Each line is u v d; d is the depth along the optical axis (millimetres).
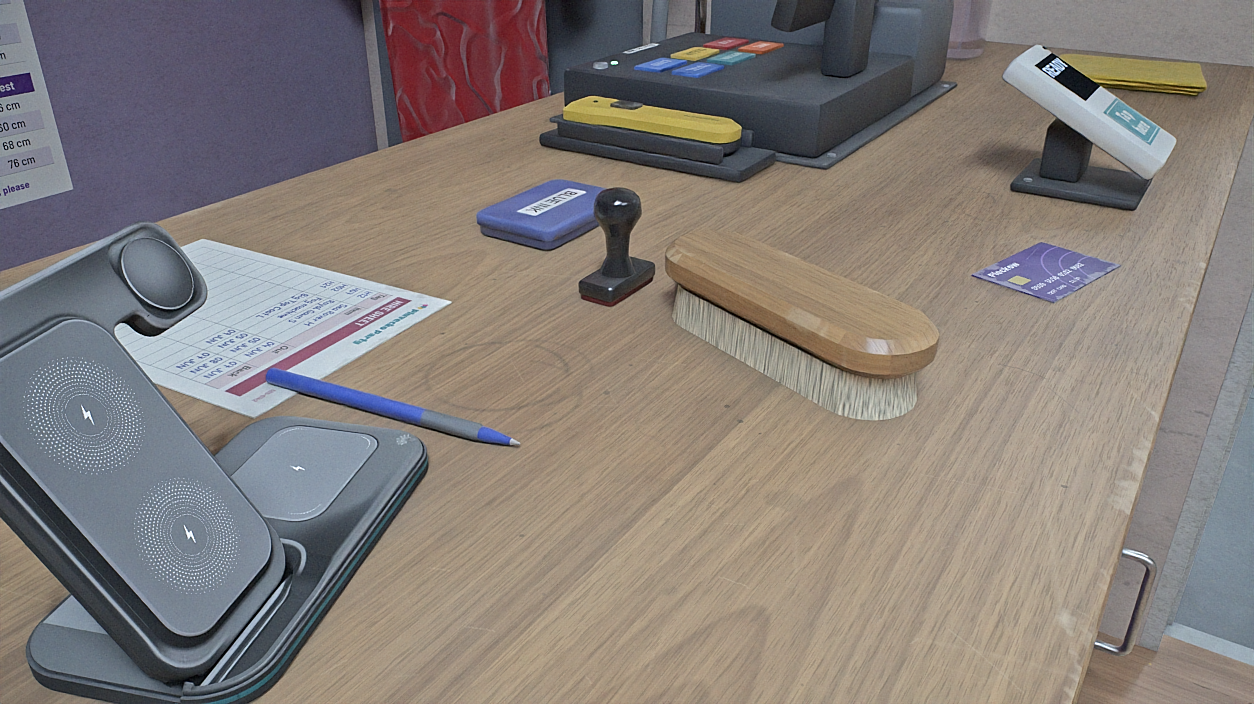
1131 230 678
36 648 313
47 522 278
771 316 474
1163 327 541
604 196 554
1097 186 739
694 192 751
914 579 356
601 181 775
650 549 371
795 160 813
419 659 321
